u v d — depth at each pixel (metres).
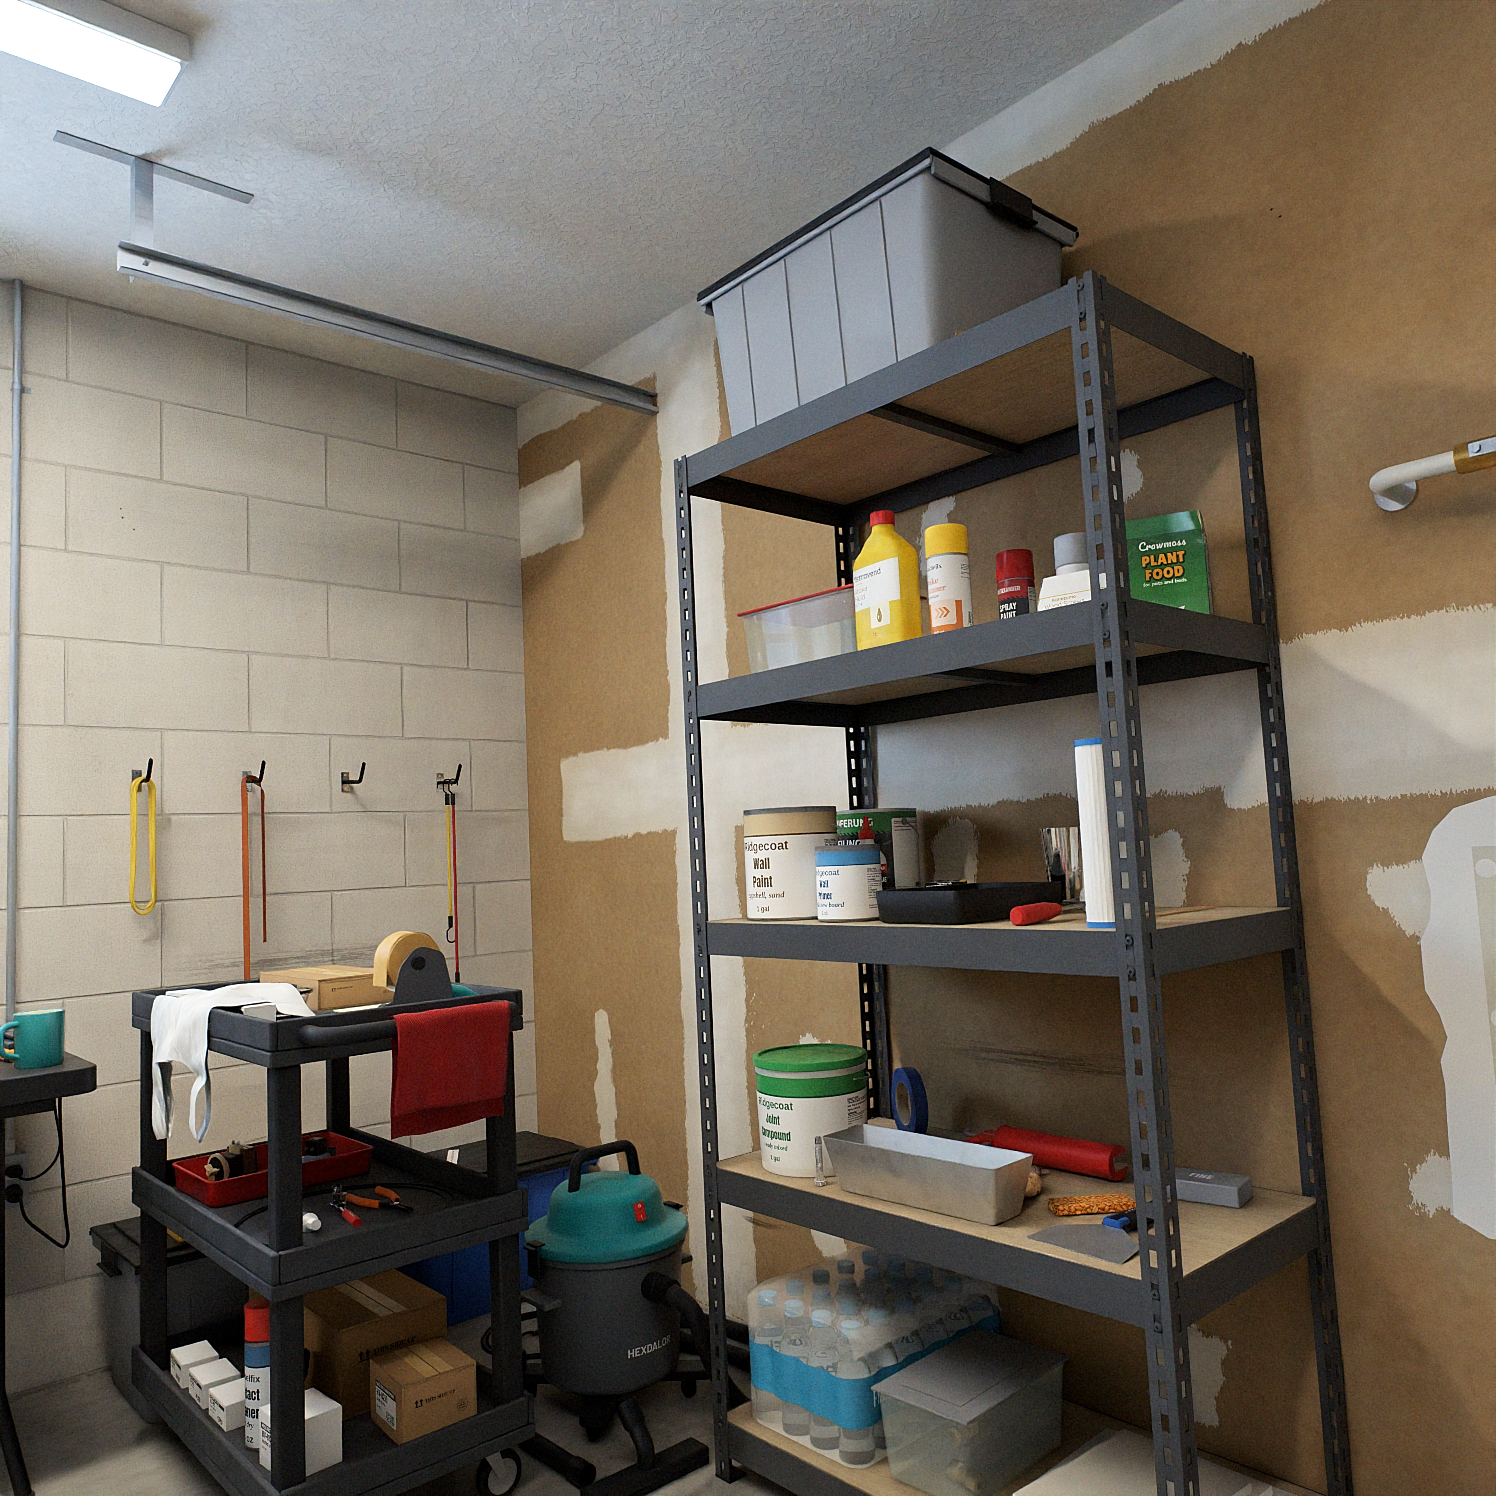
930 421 1.946
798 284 1.991
